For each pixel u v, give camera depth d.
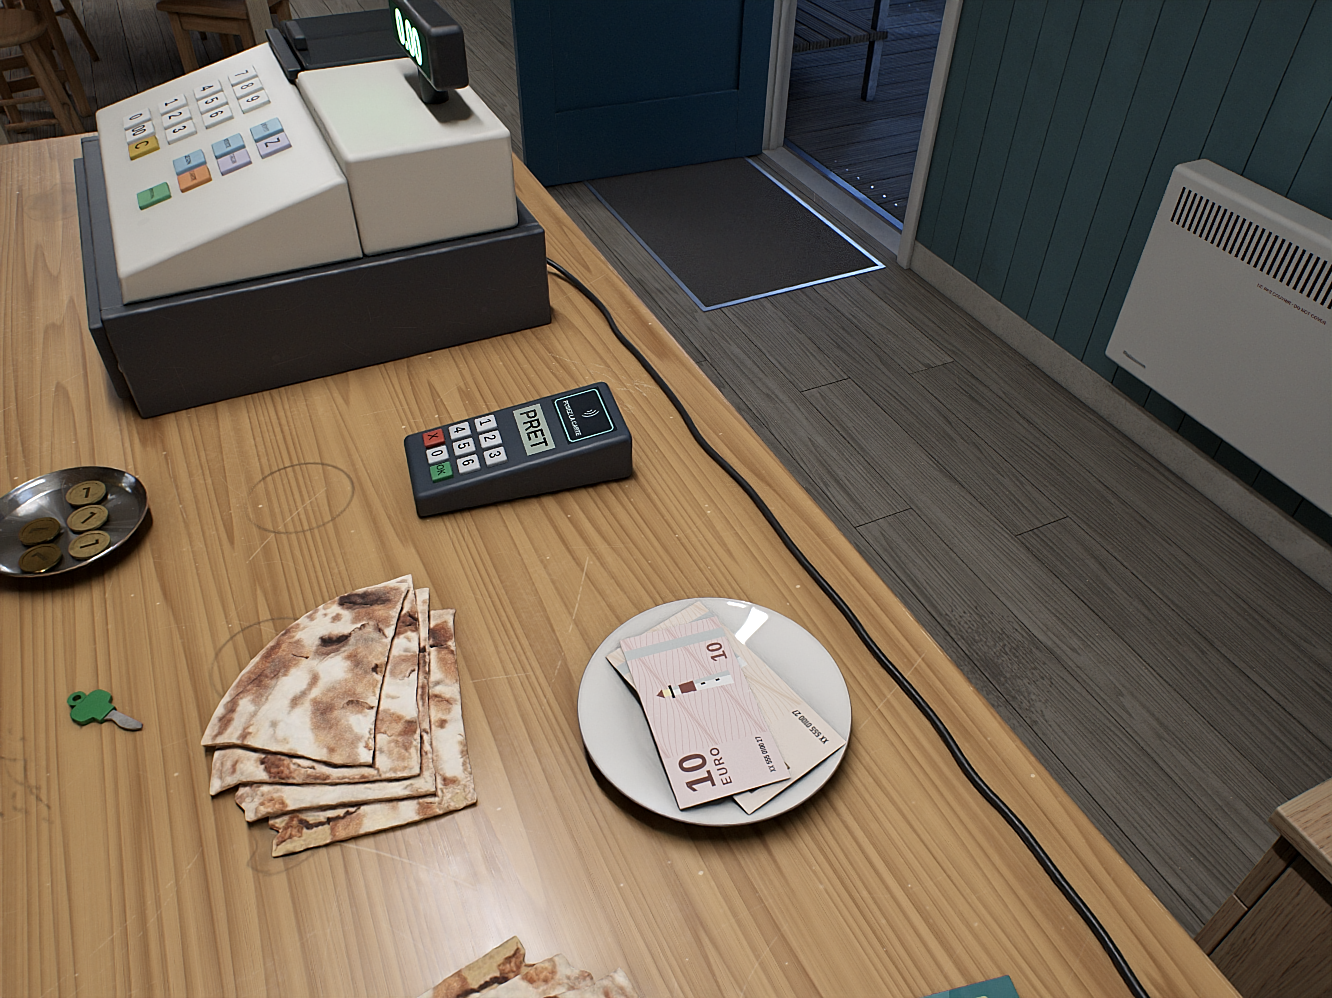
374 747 0.589
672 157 3.348
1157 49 1.982
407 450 0.780
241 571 0.712
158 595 0.694
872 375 2.500
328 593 0.698
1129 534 2.087
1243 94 1.848
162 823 0.566
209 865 0.548
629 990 0.497
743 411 2.379
